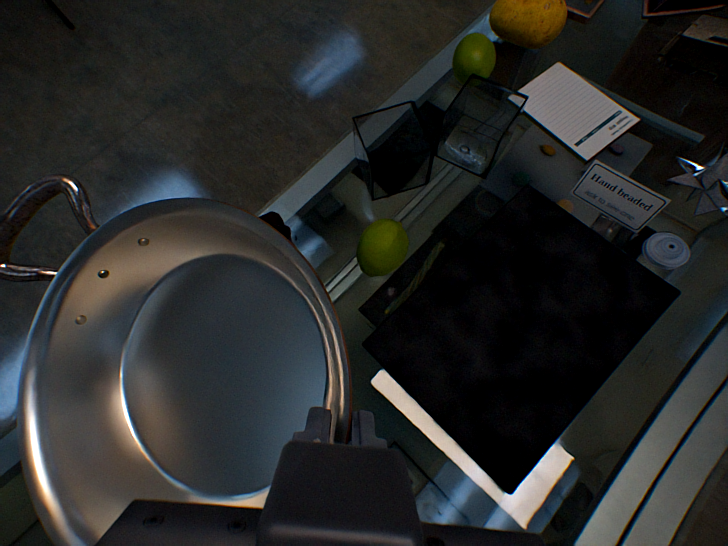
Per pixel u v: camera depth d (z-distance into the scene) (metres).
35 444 0.258
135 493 0.270
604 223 1.024
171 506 0.120
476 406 0.472
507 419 0.466
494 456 0.453
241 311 0.275
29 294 1.603
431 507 0.836
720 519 1.255
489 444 0.458
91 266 0.265
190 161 1.793
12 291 1.611
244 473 0.266
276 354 0.266
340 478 0.100
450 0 2.067
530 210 0.558
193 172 1.772
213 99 1.913
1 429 1.431
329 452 0.111
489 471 0.448
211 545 0.107
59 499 0.252
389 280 0.772
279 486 0.095
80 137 1.868
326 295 0.210
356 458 0.109
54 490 0.253
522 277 0.525
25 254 1.667
